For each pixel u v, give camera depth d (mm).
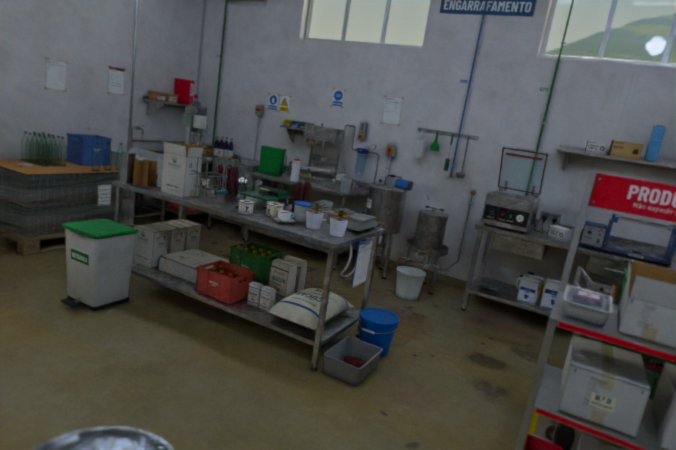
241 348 3381
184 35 6538
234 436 2484
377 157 5771
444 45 5254
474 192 5278
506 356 3904
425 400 3085
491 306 5030
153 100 6121
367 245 3380
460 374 3492
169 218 6558
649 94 4446
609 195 2317
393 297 4849
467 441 2737
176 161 3663
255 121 6544
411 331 4102
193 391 2808
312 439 2552
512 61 4954
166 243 4143
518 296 4621
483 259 5192
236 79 6612
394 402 3009
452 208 5417
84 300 3613
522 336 4365
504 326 4537
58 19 5084
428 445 2649
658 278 2161
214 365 3114
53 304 3609
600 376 2016
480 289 4796
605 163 4671
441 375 3435
